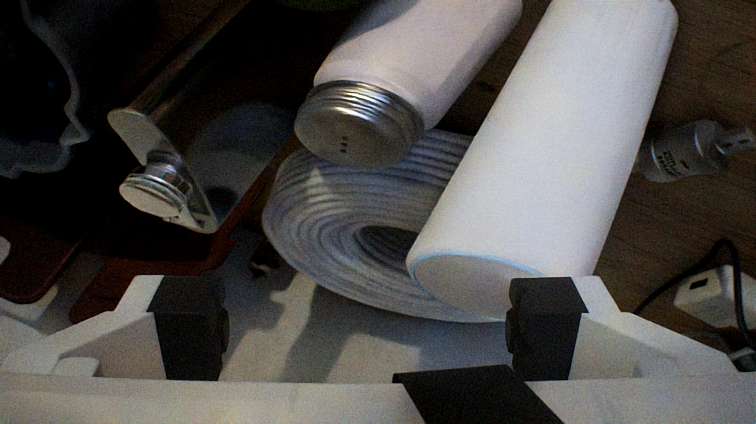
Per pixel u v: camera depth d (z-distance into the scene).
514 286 0.142
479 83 0.380
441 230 0.221
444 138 0.401
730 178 0.379
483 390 0.092
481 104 0.393
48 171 0.401
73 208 0.518
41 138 0.417
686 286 0.456
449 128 0.419
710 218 0.413
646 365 0.111
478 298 0.234
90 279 0.570
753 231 0.410
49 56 0.451
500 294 0.227
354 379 0.561
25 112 0.444
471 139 0.404
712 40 0.307
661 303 0.510
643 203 0.421
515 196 0.220
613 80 0.253
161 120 0.289
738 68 0.315
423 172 0.394
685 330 0.533
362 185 0.400
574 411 0.089
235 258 0.601
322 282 0.510
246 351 0.560
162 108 0.289
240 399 0.091
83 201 0.523
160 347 0.131
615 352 0.124
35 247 0.495
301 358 0.564
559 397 0.092
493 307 0.236
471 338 0.595
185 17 0.403
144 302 0.130
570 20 0.275
